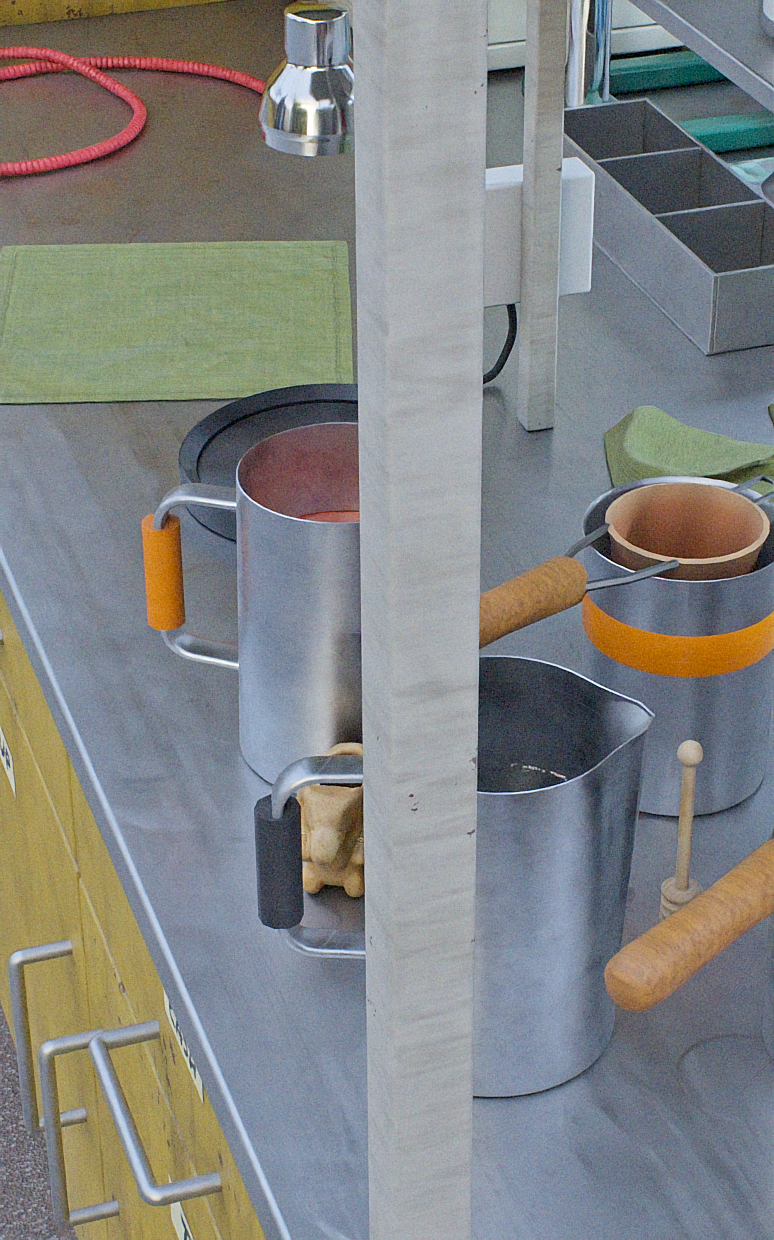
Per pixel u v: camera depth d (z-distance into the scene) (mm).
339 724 1349
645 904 1299
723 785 1355
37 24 2419
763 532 1314
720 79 2282
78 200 2064
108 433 1728
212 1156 1288
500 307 1892
